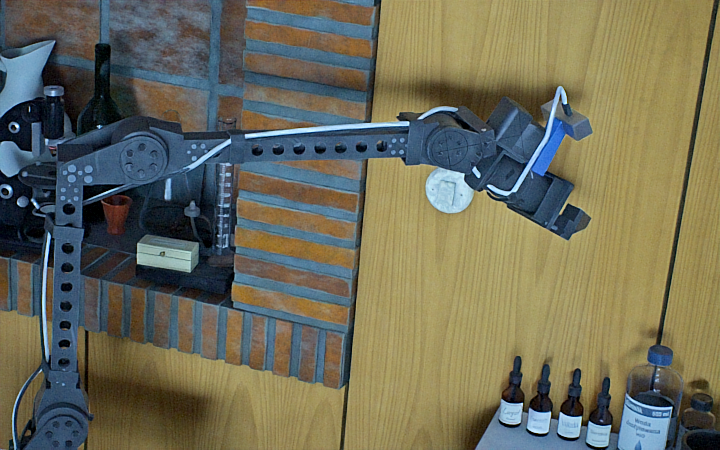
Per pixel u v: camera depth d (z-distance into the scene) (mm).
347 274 2295
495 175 1919
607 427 2154
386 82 2187
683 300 2140
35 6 2791
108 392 2553
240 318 2383
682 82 2036
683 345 2162
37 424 1923
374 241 2280
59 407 1922
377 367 2352
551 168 2143
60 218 1838
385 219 2262
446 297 2270
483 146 1896
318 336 2347
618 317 2183
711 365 2158
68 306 1918
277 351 2379
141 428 2554
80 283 2475
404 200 2240
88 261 2515
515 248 2203
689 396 2185
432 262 2258
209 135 1853
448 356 2302
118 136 1819
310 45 2186
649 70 2047
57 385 1924
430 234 2244
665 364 2080
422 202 2231
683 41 2018
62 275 1867
